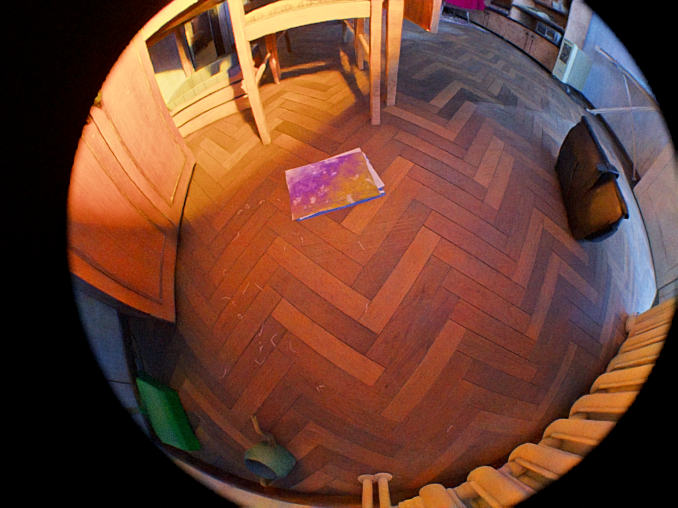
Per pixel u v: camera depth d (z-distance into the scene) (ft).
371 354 1.419
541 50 4.043
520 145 2.343
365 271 1.667
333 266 1.675
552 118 2.840
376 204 1.900
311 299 1.567
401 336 1.477
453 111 2.510
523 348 1.395
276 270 1.644
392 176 2.025
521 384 1.250
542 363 1.309
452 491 0.411
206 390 1.119
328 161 2.032
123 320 1.039
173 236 1.480
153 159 1.126
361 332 1.483
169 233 1.418
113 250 0.598
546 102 3.124
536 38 3.843
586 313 1.458
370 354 1.418
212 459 0.625
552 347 1.363
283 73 2.982
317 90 2.650
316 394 1.265
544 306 1.537
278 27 1.171
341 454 1.018
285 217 1.832
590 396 0.560
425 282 1.642
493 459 0.872
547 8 2.485
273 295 1.562
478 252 1.746
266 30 1.153
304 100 2.547
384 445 1.078
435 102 2.573
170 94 2.223
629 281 1.540
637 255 1.721
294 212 1.838
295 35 4.260
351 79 2.783
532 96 3.109
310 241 1.751
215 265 1.627
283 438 1.039
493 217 1.886
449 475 0.844
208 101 2.107
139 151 0.886
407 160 2.111
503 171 2.124
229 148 2.200
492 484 0.320
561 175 2.045
